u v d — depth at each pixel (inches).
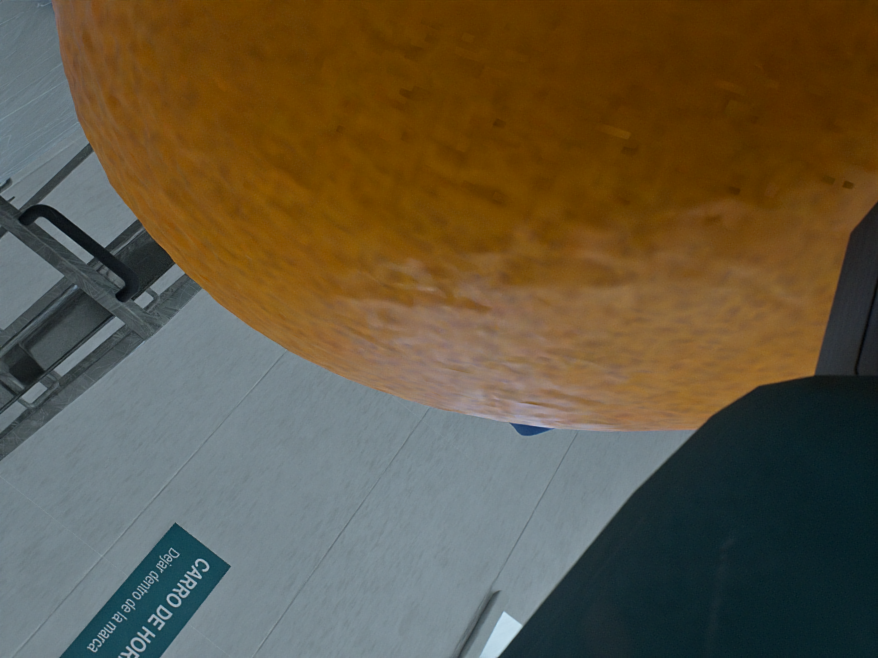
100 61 4.89
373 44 4.21
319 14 4.26
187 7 4.49
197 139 4.64
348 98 4.29
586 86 4.10
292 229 4.60
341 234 4.52
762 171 4.17
